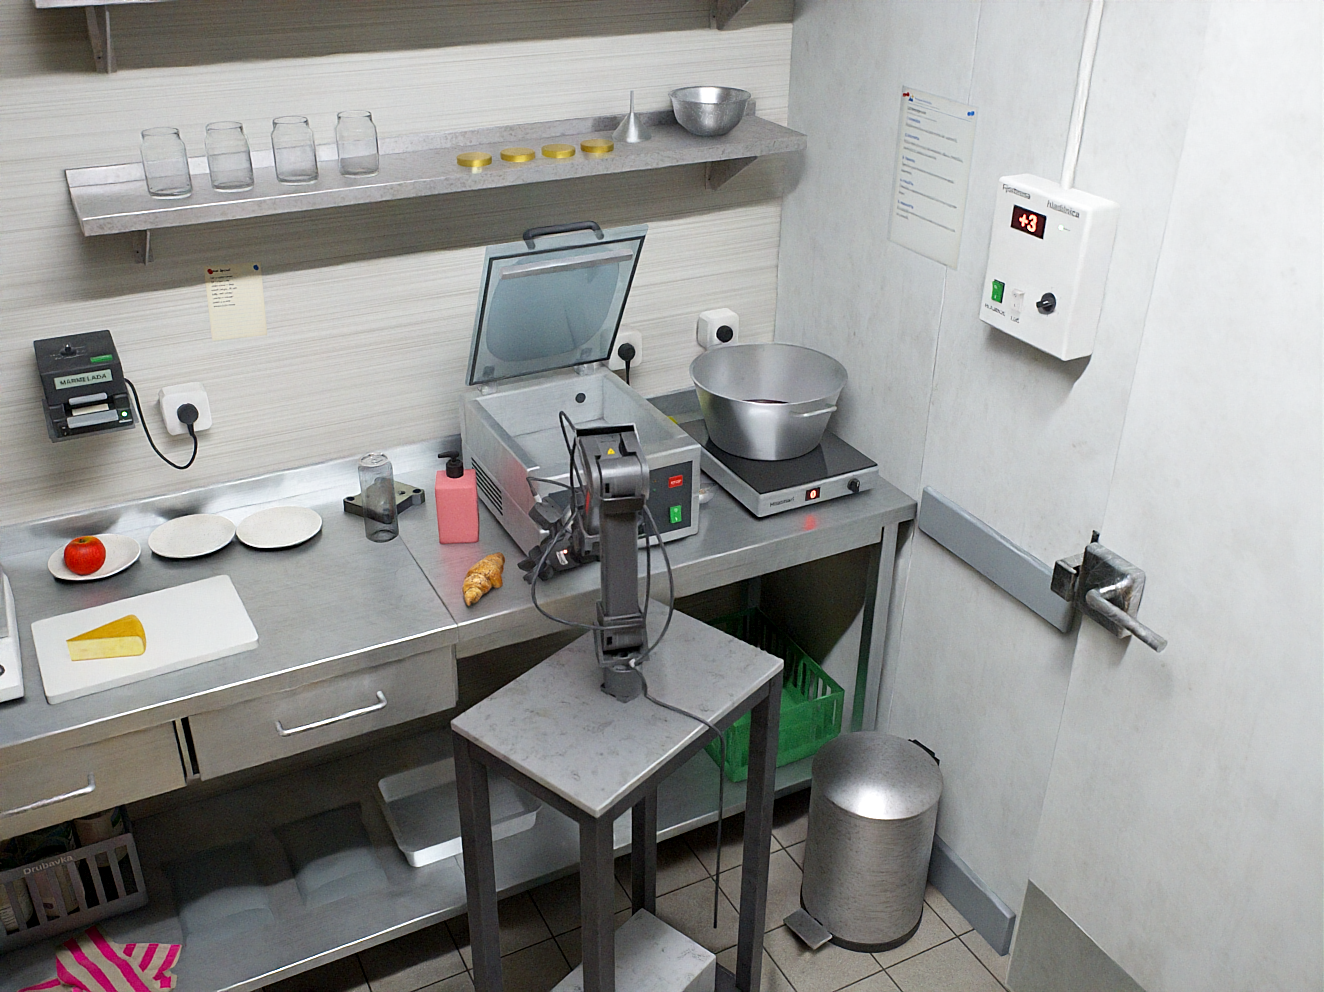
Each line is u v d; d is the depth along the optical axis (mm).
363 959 2690
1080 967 2380
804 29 2656
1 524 2389
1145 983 2227
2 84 2073
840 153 2636
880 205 2553
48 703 2011
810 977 2657
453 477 2409
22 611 2240
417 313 2590
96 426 2187
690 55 2617
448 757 2864
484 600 2282
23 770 1965
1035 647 2418
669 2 2545
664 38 2574
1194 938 2094
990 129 2222
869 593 2758
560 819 2783
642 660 1960
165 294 2341
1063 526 2275
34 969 2413
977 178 2279
